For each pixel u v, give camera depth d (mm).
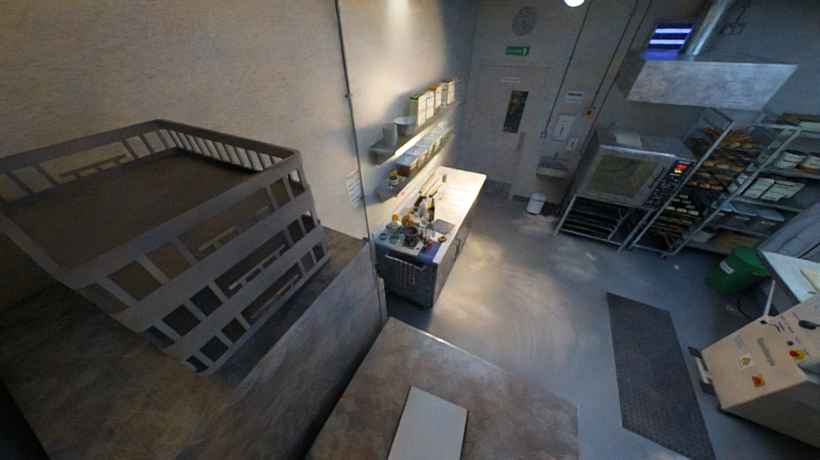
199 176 693
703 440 1950
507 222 4067
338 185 1750
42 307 650
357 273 814
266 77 1092
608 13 2754
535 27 3087
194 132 702
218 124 981
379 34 1666
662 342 2534
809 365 1620
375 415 875
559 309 2850
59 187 630
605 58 2967
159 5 749
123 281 415
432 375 970
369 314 1011
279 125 1214
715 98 2129
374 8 1554
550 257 3463
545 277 3201
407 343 1067
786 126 2232
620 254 3483
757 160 2502
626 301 2902
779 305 2656
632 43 2802
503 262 3409
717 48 2559
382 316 1174
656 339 2559
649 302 2898
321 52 1305
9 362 544
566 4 2858
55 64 623
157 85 796
